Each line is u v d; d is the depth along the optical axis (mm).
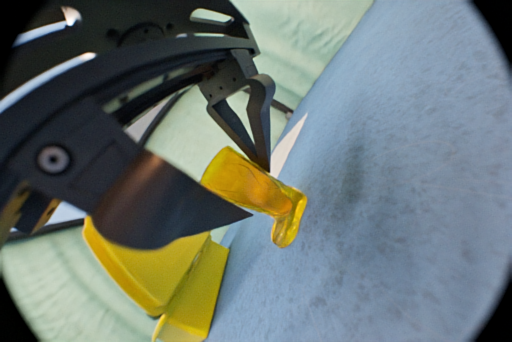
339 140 83
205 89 58
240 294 82
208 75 52
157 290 64
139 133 722
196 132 669
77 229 240
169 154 627
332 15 167
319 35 245
